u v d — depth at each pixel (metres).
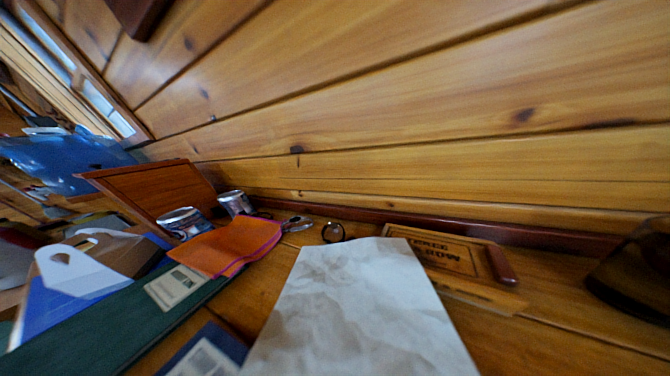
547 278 0.187
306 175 0.364
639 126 0.141
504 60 0.147
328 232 0.337
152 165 0.358
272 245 0.314
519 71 0.148
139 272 0.274
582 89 0.139
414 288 0.178
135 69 0.390
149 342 0.164
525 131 0.171
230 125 0.368
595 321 0.145
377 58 0.185
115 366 0.147
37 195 0.580
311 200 0.416
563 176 0.180
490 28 0.141
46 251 0.211
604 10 0.115
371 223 0.344
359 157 0.276
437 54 0.163
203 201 0.459
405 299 0.179
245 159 0.432
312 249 0.290
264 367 0.137
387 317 0.169
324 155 0.306
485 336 0.145
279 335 0.164
